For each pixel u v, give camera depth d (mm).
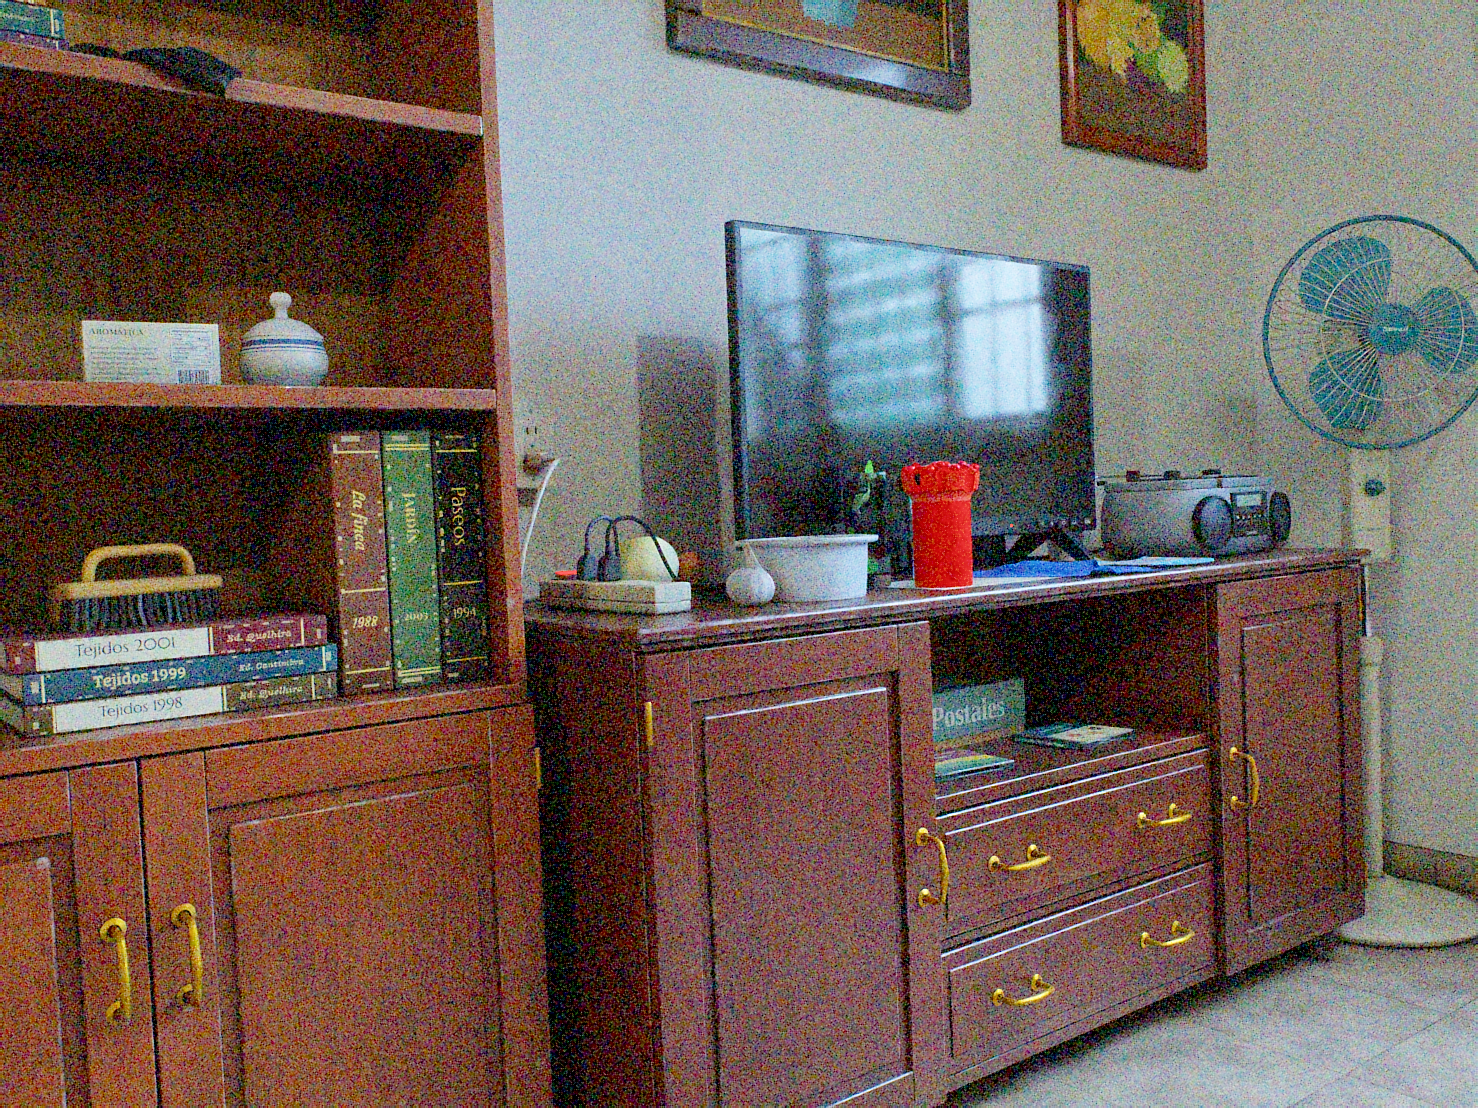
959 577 1664
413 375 1557
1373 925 2275
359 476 1336
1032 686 2221
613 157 1840
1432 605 2553
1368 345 2249
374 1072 1292
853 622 1486
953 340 1919
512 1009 1380
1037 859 1653
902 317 1856
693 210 1924
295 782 1240
